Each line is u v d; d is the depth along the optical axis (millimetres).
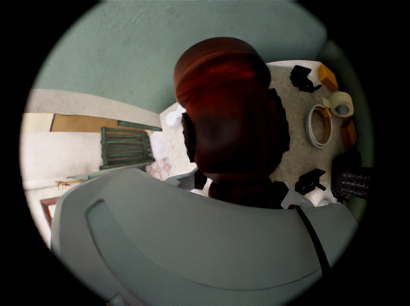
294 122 79
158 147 1251
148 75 93
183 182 74
